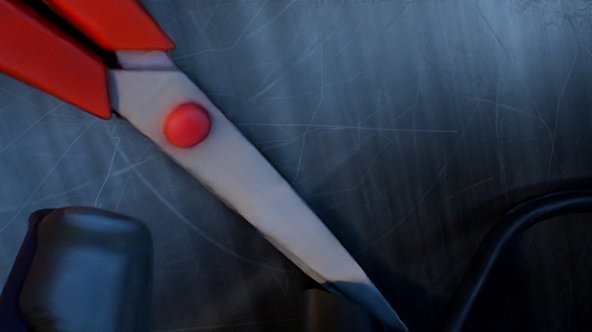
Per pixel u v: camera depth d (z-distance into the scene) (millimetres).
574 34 329
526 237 347
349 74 301
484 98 323
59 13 255
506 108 327
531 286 355
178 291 300
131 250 127
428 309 340
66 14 254
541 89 331
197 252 299
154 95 270
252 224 297
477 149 328
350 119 306
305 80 296
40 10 260
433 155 321
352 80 302
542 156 339
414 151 318
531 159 338
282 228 299
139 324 119
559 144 341
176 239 295
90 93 260
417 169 321
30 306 110
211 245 300
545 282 357
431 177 324
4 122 265
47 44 251
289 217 298
